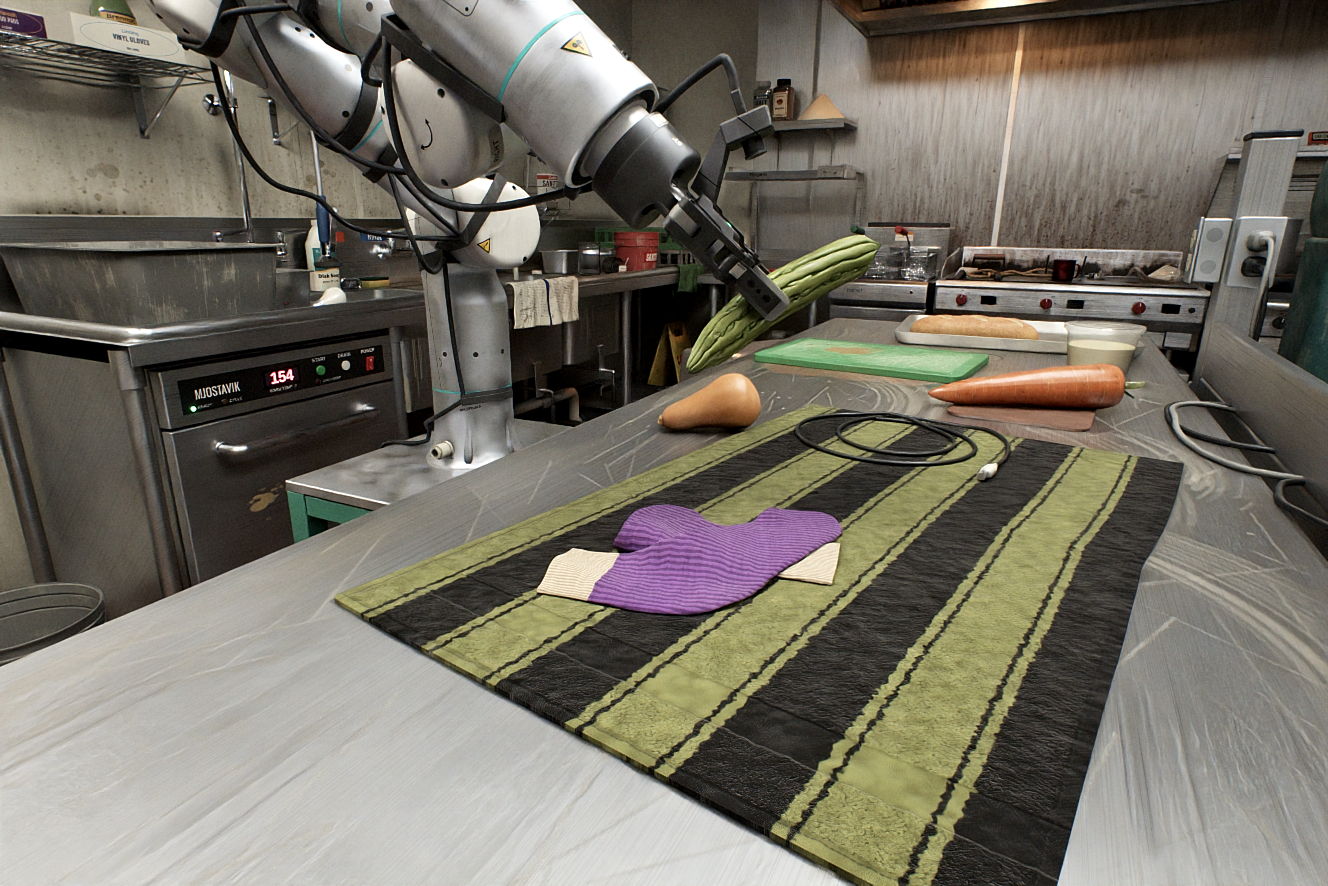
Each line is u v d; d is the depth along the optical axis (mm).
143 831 307
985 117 3438
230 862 292
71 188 1883
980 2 3150
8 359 1747
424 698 393
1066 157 3337
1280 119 2983
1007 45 3330
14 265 1665
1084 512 643
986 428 886
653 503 656
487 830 308
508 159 654
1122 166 3253
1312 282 1321
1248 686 409
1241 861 296
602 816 316
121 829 308
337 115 884
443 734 366
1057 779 334
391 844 301
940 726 368
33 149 1803
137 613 475
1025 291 2864
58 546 1876
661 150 536
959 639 445
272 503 1759
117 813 316
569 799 325
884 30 3503
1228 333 1103
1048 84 3298
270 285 1765
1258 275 1127
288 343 1816
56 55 1610
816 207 3882
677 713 377
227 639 447
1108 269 3293
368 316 1903
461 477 730
